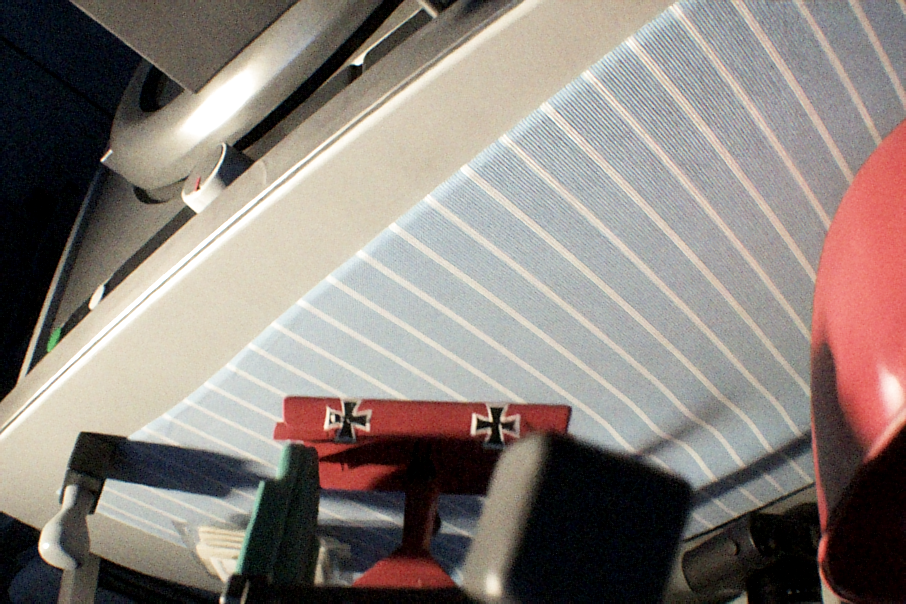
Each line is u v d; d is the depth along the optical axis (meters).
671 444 0.500
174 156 0.537
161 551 0.603
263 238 0.360
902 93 0.297
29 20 1.176
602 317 0.408
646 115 0.313
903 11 0.264
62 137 1.372
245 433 0.477
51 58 1.240
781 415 0.480
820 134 0.318
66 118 1.341
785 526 0.559
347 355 0.424
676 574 0.671
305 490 0.239
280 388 0.444
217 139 0.514
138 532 0.578
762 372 0.448
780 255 0.376
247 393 0.446
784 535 0.556
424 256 0.371
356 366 0.432
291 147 0.347
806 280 0.390
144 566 0.626
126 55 1.254
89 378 0.434
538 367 0.437
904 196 0.245
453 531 0.582
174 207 0.561
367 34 0.498
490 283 0.386
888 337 0.229
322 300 0.391
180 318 0.399
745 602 0.710
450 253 0.370
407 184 0.340
